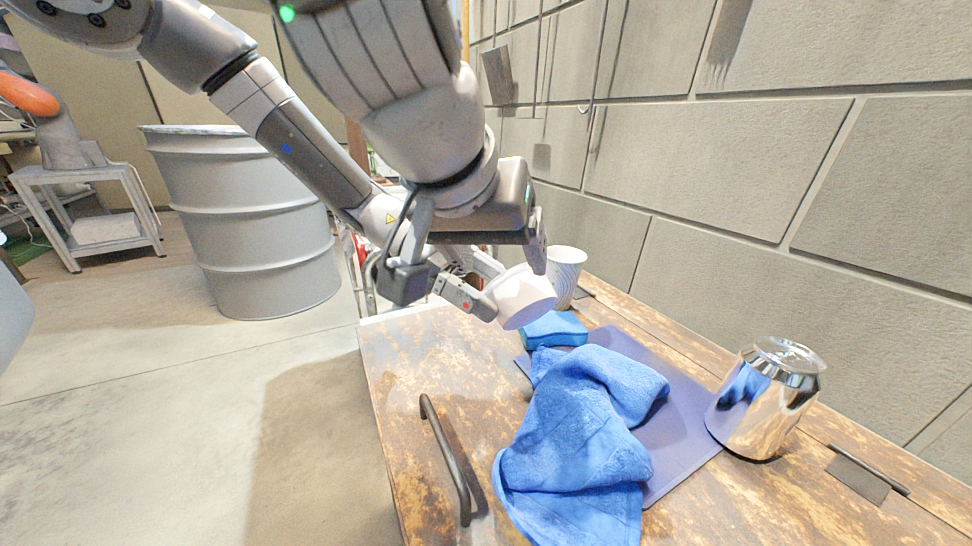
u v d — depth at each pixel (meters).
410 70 0.125
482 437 0.340
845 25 0.341
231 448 0.923
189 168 1.165
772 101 0.406
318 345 1.353
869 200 0.348
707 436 0.347
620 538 0.257
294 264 1.465
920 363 0.337
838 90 0.357
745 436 0.311
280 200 1.341
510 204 0.201
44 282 1.744
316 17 0.112
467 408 0.374
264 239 1.353
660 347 0.492
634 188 0.610
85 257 2.039
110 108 2.582
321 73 0.121
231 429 0.978
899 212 0.331
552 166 0.811
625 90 0.589
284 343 1.356
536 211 0.253
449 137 0.154
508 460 0.284
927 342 0.330
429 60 0.123
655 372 0.374
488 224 0.221
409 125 0.142
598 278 0.720
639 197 0.604
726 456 0.330
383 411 0.366
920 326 0.333
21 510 0.759
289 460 0.897
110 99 2.563
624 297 0.635
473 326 0.525
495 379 0.418
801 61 0.376
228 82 0.272
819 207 0.385
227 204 1.242
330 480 0.852
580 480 0.284
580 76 0.677
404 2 0.108
